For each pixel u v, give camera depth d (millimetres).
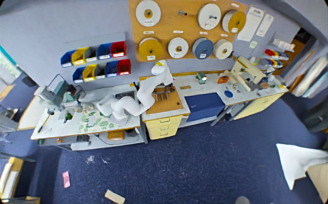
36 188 948
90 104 990
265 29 996
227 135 1770
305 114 1851
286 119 1997
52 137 814
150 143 1661
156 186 1250
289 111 2178
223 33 985
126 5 657
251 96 1236
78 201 995
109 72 975
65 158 1347
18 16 398
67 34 679
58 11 519
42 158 1263
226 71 1411
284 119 1998
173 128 1385
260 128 1851
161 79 677
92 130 899
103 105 662
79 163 1338
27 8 397
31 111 1864
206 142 1690
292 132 1747
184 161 1489
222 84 1359
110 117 991
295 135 1690
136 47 956
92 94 1205
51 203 885
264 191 1102
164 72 678
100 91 1243
